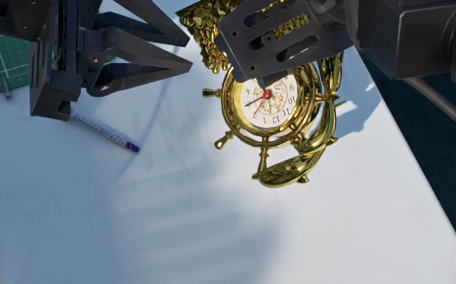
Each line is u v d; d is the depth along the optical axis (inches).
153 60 23.89
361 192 31.22
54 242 29.76
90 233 30.00
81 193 31.02
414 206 30.88
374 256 29.60
